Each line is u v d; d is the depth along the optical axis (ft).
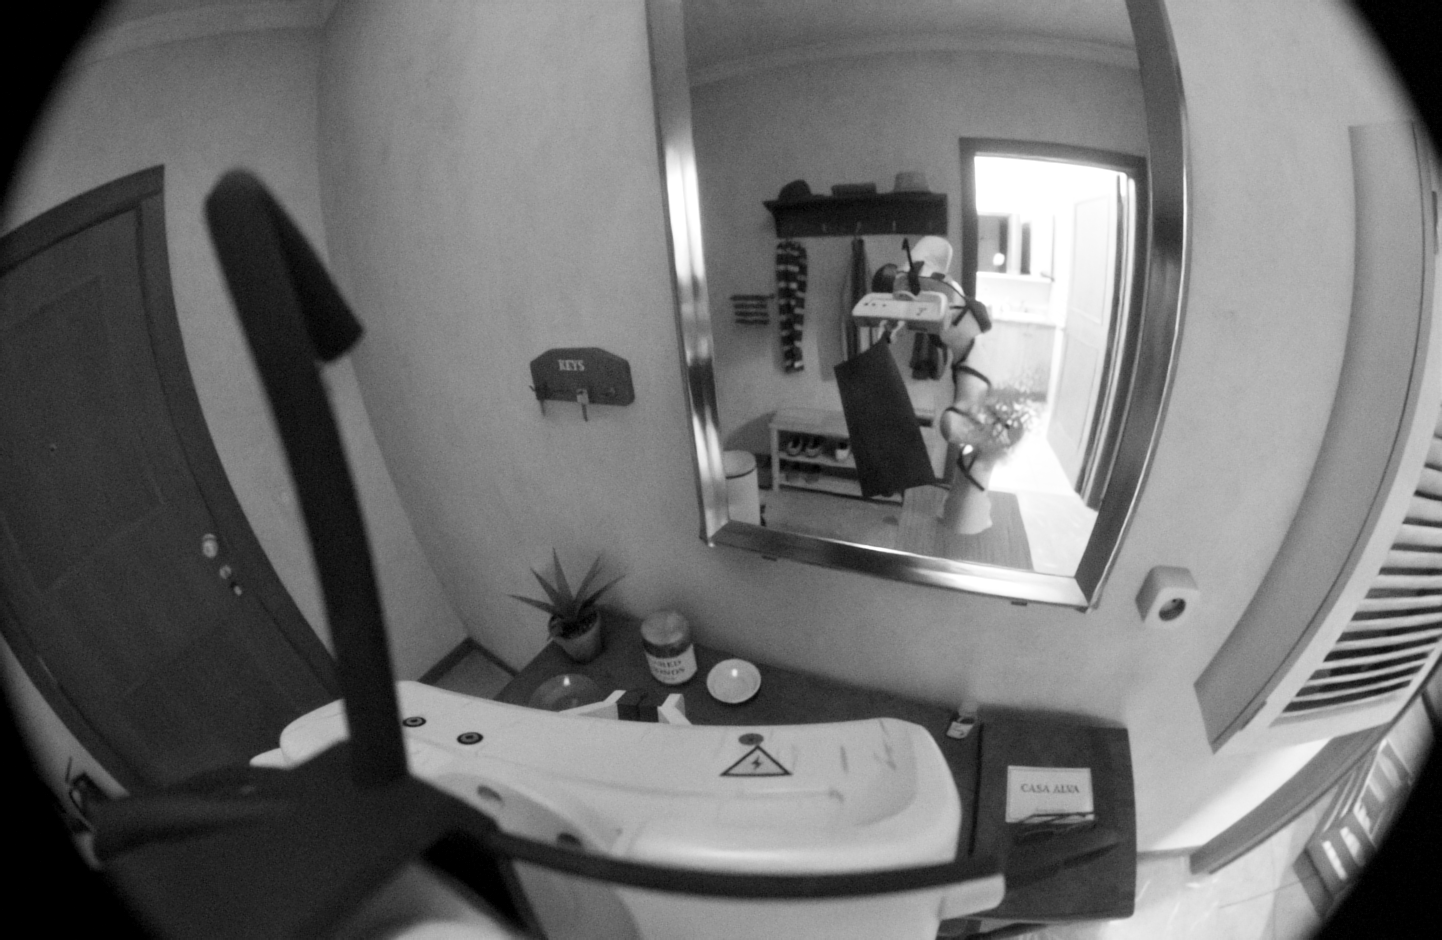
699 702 2.149
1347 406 0.493
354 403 3.848
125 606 1.262
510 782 0.210
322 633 3.459
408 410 3.325
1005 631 1.643
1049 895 0.828
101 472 1.163
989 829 1.205
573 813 0.206
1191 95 0.564
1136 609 1.297
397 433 3.672
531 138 1.669
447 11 1.491
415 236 2.350
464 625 5.308
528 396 2.395
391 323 2.925
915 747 0.284
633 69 1.343
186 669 1.805
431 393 2.978
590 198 1.683
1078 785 1.228
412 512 4.368
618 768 0.302
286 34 1.706
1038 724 1.654
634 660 2.442
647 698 0.526
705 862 0.165
